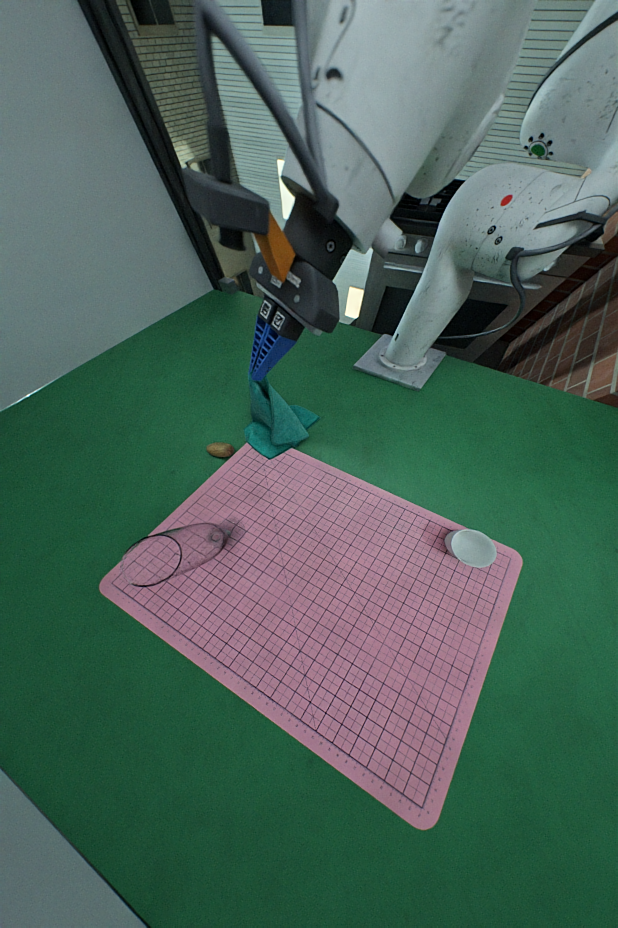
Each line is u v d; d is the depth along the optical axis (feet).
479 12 0.261
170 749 0.836
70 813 0.768
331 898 0.698
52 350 1.544
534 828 0.759
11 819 0.733
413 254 3.054
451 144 0.428
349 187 0.369
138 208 1.448
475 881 0.713
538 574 1.101
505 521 1.214
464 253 0.903
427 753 0.829
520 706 0.892
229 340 1.861
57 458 1.369
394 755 0.826
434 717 0.871
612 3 0.513
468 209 0.800
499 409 1.554
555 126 0.654
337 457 1.382
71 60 0.998
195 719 0.871
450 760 0.822
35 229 1.193
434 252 0.961
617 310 2.861
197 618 1.008
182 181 1.458
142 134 1.265
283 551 1.134
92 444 1.414
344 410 1.543
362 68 0.284
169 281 1.849
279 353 0.710
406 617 1.014
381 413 1.534
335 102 0.308
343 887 0.707
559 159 0.722
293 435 1.217
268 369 0.788
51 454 1.381
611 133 0.607
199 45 0.254
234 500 1.250
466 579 1.083
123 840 0.744
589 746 0.845
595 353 2.697
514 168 0.722
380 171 0.365
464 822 0.764
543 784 0.803
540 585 1.080
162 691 0.906
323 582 1.074
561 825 0.762
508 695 0.906
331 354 1.792
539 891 0.705
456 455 1.392
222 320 1.979
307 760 0.825
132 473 1.328
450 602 1.040
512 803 0.783
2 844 0.689
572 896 0.701
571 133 0.648
